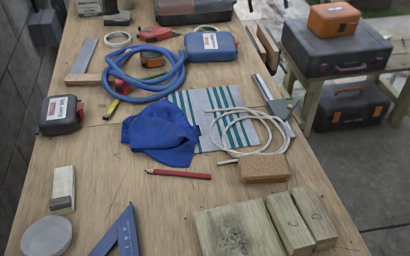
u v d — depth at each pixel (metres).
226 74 1.117
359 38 1.836
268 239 0.665
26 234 0.671
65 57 1.176
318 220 0.677
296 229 0.662
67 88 1.048
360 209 1.765
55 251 0.665
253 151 0.865
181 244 0.679
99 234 0.694
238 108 0.967
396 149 2.079
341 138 2.142
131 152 0.857
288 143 0.871
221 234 0.671
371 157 2.028
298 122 2.034
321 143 2.107
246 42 1.272
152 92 1.041
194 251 0.669
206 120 0.943
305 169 0.824
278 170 0.785
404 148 2.086
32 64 1.759
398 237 1.655
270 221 0.697
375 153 2.052
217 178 0.799
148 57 1.111
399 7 3.542
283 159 0.810
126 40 1.241
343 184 1.879
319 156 2.028
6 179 1.328
